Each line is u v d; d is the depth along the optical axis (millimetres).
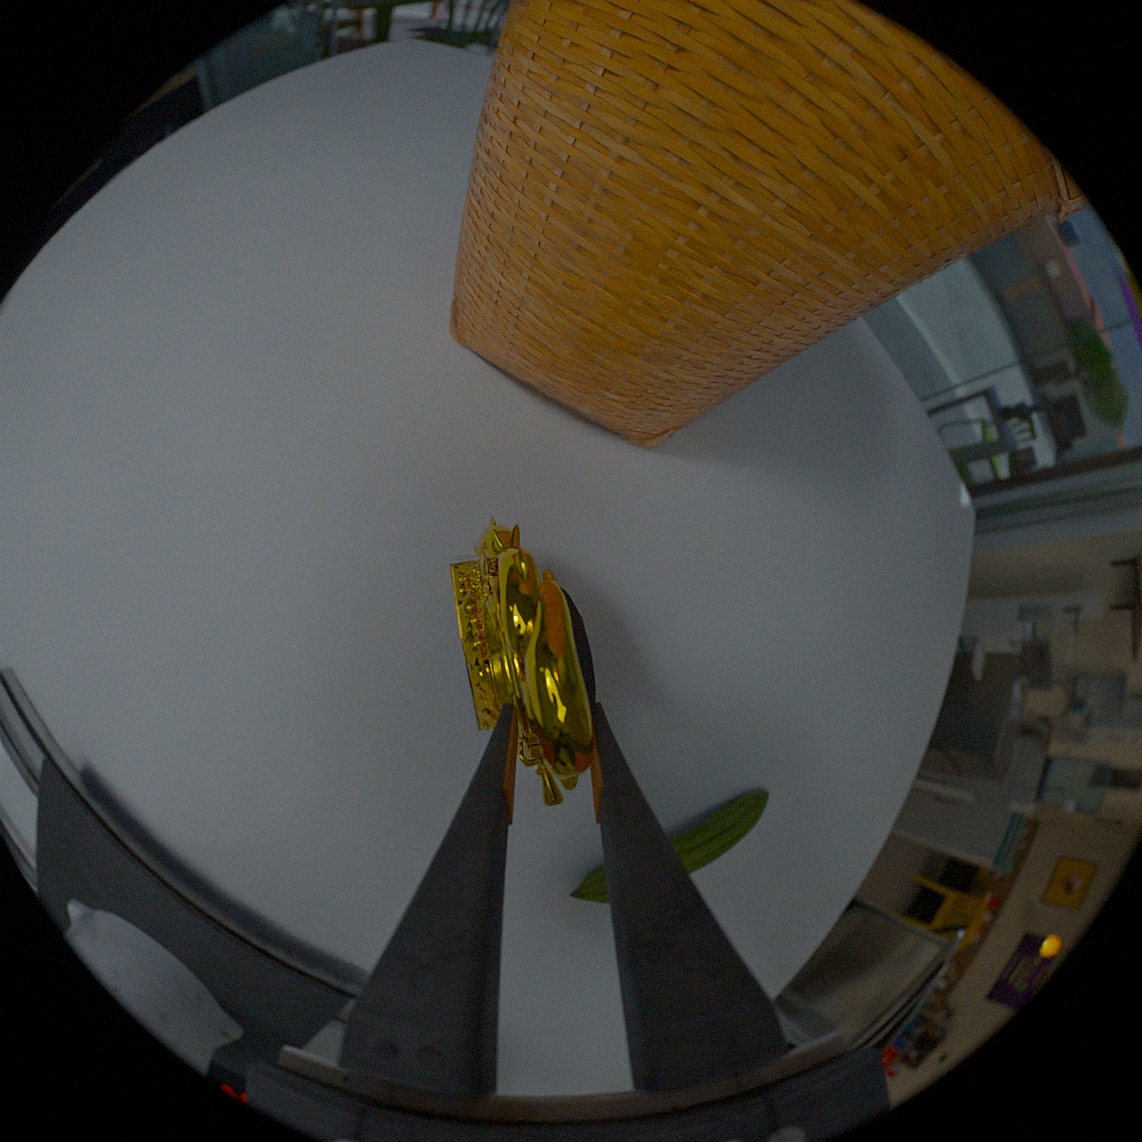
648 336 166
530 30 52
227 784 184
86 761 133
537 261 147
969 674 902
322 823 205
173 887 136
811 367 395
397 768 227
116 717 155
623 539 291
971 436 2763
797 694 337
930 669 442
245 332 210
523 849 246
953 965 1390
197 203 180
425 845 225
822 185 68
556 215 120
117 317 159
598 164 92
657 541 300
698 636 305
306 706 213
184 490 193
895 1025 386
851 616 373
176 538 189
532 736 134
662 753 287
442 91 279
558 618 115
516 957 231
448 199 271
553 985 236
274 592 213
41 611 128
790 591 343
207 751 183
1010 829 949
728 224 96
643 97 62
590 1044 234
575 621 153
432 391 256
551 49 56
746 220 92
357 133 241
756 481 340
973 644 773
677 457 314
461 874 67
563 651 108
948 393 2628
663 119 67
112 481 167
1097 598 404
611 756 106
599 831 265
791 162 65
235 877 171
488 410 268
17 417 107
